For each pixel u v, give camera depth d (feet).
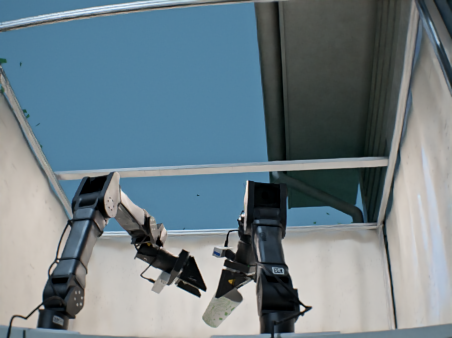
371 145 9.606
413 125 5.373
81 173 6.492
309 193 10.928
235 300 4.892
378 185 9.088
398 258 6.450
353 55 9.077
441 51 3.849
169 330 6.595
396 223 6.528
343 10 8.369
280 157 11.434
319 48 8.998
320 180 11.743
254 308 6.694
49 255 6.448
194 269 4.855
